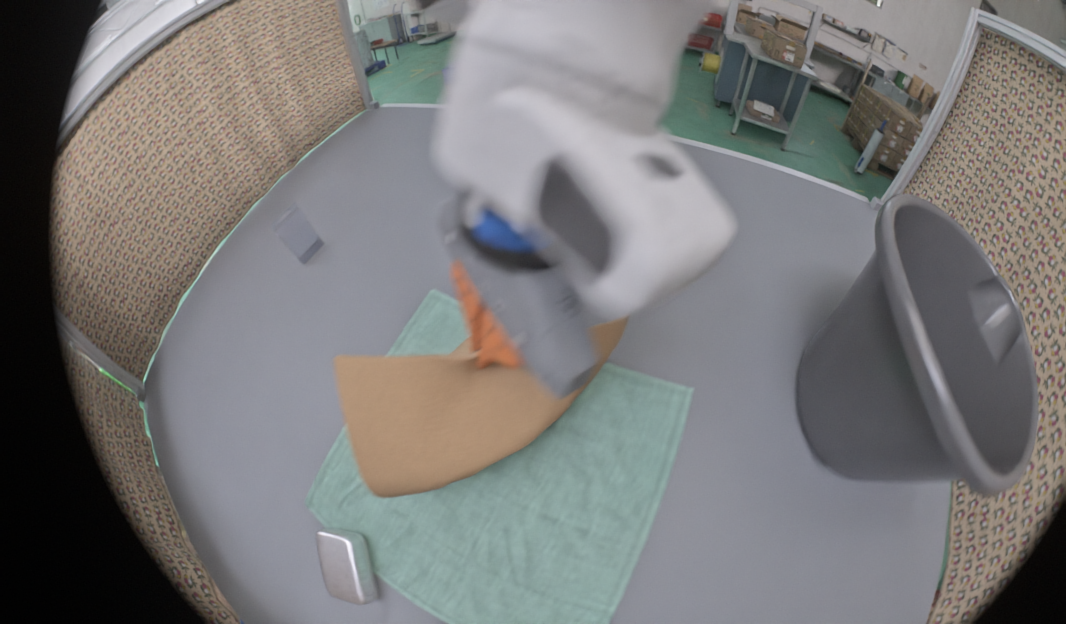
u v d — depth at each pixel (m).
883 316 0.167
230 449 0.158
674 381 0.335
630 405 0.315
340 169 0.623
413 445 0.171
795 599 0.119
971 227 0.271
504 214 0.114
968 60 0.213
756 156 2.298
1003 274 0.180
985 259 0.160
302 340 0.321
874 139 2.028
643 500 0.240
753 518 0.211
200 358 0.227
